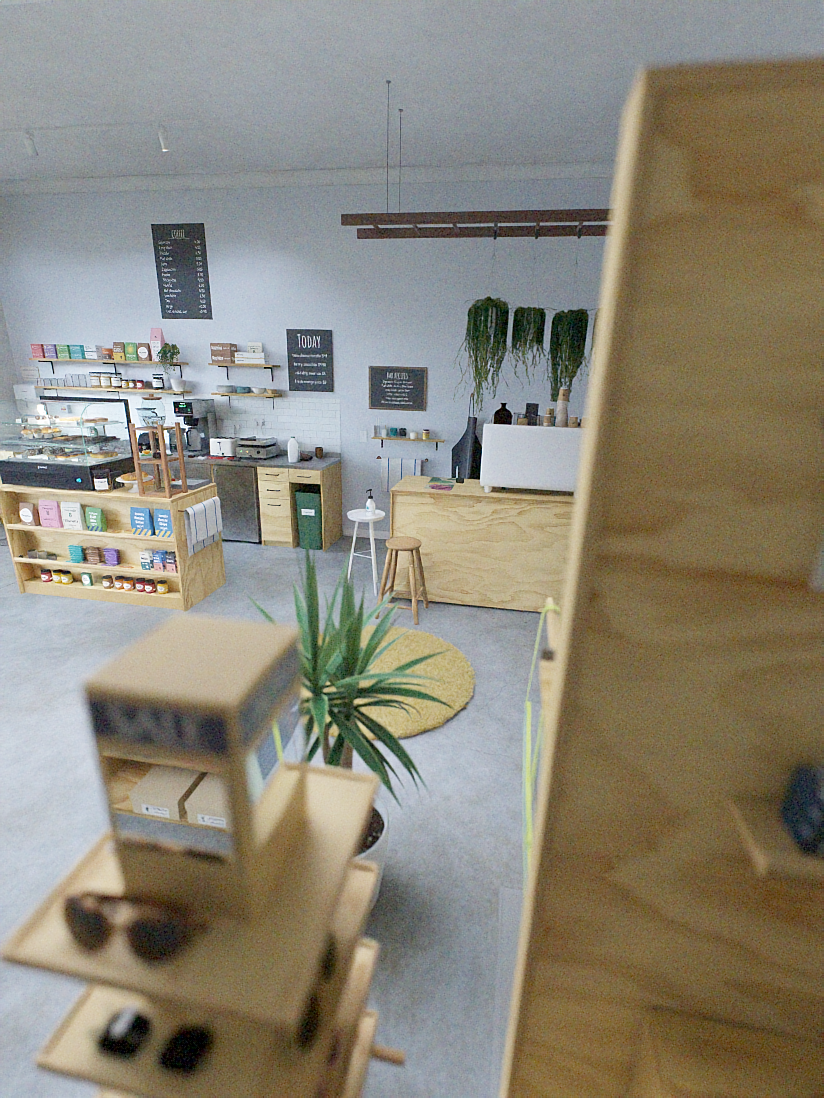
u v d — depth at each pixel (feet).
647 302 1.746
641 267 1.718
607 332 1.787
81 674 10.715
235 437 19.069
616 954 2.664
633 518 1.973
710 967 2.582
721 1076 2.453
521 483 13.200
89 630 12.480
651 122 1.586
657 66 1.543
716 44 9.602
